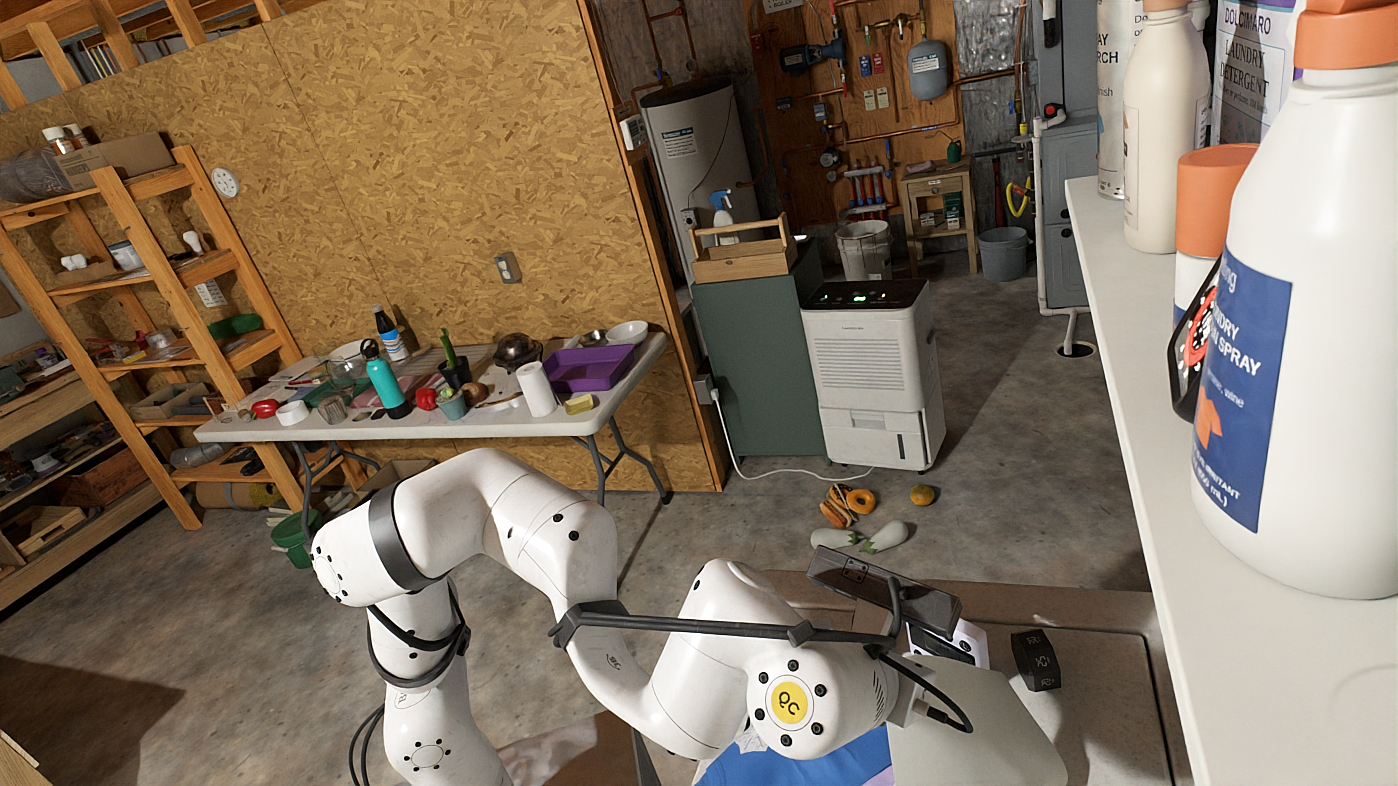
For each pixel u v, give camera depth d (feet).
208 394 11.987
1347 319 0.791
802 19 13.937
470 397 8.065
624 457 10.019
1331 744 0.776
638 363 8.080
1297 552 0.918
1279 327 0.850
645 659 7.561
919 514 8.506
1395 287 0.760
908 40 13.574
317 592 9.985
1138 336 1.568
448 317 9.820
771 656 1.682
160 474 11.935
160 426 12.054
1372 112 0.748
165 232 10.832
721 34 14.670
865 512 8.637
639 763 3.646
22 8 10.390
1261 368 0.885
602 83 7.587
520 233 8.781
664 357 8.979
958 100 13.789
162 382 12.744
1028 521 7.995
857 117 14.522
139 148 9.365
